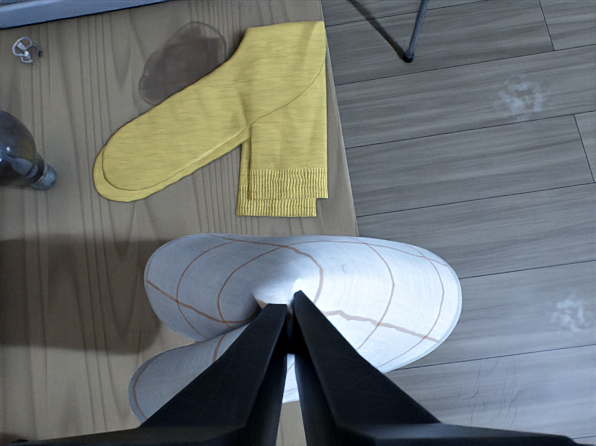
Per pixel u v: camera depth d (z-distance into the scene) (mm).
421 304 187
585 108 1174
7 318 395
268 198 398
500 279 1089
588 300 1062
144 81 441
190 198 409
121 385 374
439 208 1141
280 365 103
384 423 70
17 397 379
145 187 411
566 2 1250
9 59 460
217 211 404
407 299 178
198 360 143
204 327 183
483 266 1099
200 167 415
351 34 1279
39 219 415
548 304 1067
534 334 1053
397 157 1182
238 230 398
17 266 406
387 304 167
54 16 455
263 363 86
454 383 1042
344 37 1279
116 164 417
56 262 404
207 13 454
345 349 91
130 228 406
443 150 1177
